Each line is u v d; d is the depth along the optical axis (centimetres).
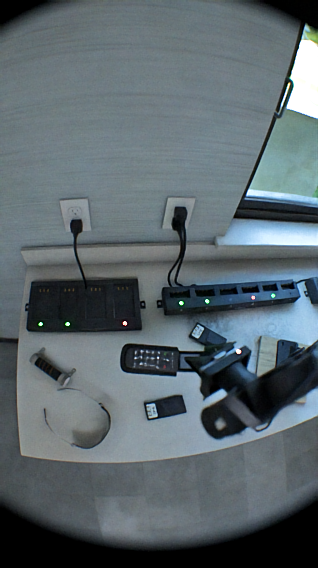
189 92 40.5
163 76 37.3
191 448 53.5
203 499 102.5
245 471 113.8
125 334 69.7
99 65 34.0
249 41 30.0
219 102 42.4
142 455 51.6
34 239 70.4
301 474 107.7
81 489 101.1
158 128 47.1
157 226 72.2
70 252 74.9
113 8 24.1
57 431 52.5
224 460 119.0
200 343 69.8
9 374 135.8
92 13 24.3
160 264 83.3
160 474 112.8
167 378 64.0
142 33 29.3
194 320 73.9
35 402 55.9
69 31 26.7
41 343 65.3
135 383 62.5
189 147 51.6
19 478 96.7
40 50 28.6
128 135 47.8
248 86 38.9
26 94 35.6
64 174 53.8
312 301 79.6
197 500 102.1
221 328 73.1
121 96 40.2
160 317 73.5
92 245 75.0
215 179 59.7
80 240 73.5
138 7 24.4
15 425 117.9
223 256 84.9
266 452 121.0
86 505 94.4
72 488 100.5
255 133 48.6
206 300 72.8
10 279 86.2
